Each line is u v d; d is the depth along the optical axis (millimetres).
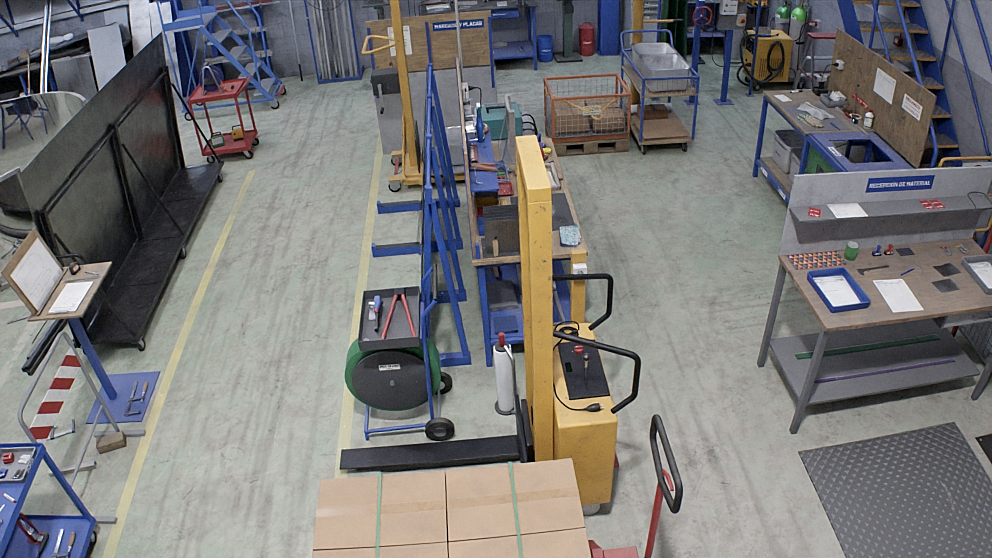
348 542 2891
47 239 4369
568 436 3269
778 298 4290
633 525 3732
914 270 3959
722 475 3958
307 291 5575
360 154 7492
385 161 7323
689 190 6567
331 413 4507
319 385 4718
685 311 5163
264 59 9173
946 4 5380
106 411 4215
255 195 6905
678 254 5745
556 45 9769
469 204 3995
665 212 6271
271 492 4000
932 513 3573
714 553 3547
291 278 5729
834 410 4286
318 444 4297
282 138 7969
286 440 4328
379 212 6462
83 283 4115
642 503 3845
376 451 4126
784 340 4528
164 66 6488
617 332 5017
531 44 9502
